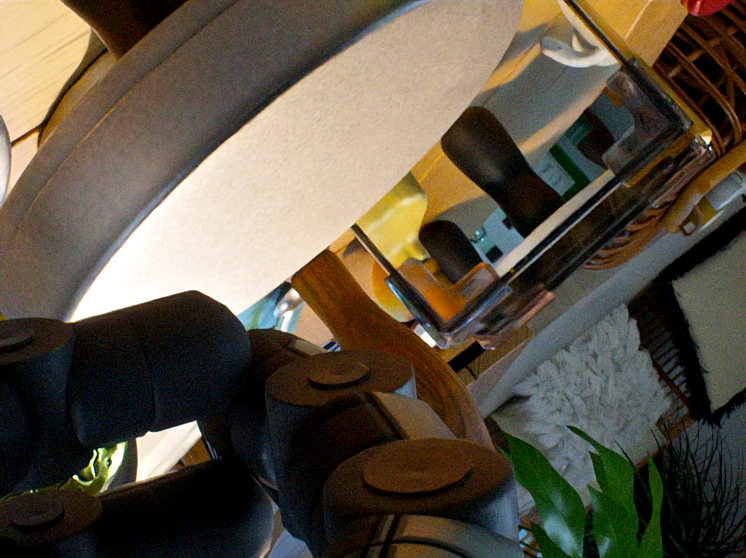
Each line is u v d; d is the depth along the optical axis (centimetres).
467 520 20.1
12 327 23.8
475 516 20.2
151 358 23.7
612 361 536.7
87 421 23.5
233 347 24.2
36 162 36.8
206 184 36.5
